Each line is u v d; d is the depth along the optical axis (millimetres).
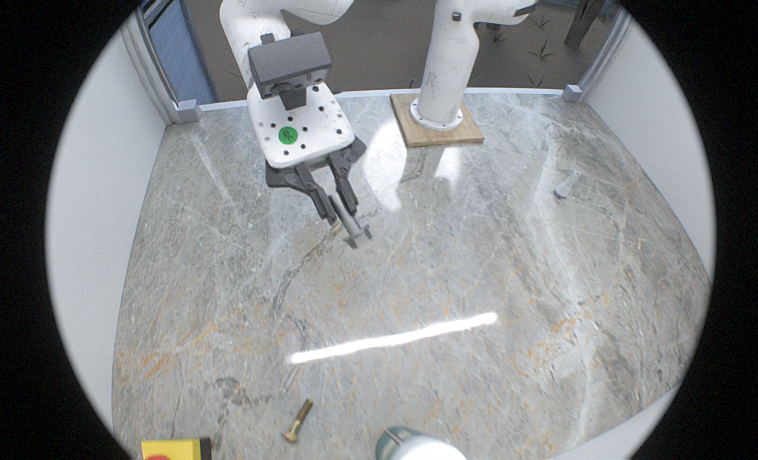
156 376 362
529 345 429
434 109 622
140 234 472
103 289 373
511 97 778
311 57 238
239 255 469
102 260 380
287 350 400
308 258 476
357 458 339
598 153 689
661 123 602
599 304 473
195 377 369
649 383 403
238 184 544
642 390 397
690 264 536
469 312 450
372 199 551
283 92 263
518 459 347
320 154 311
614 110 730
